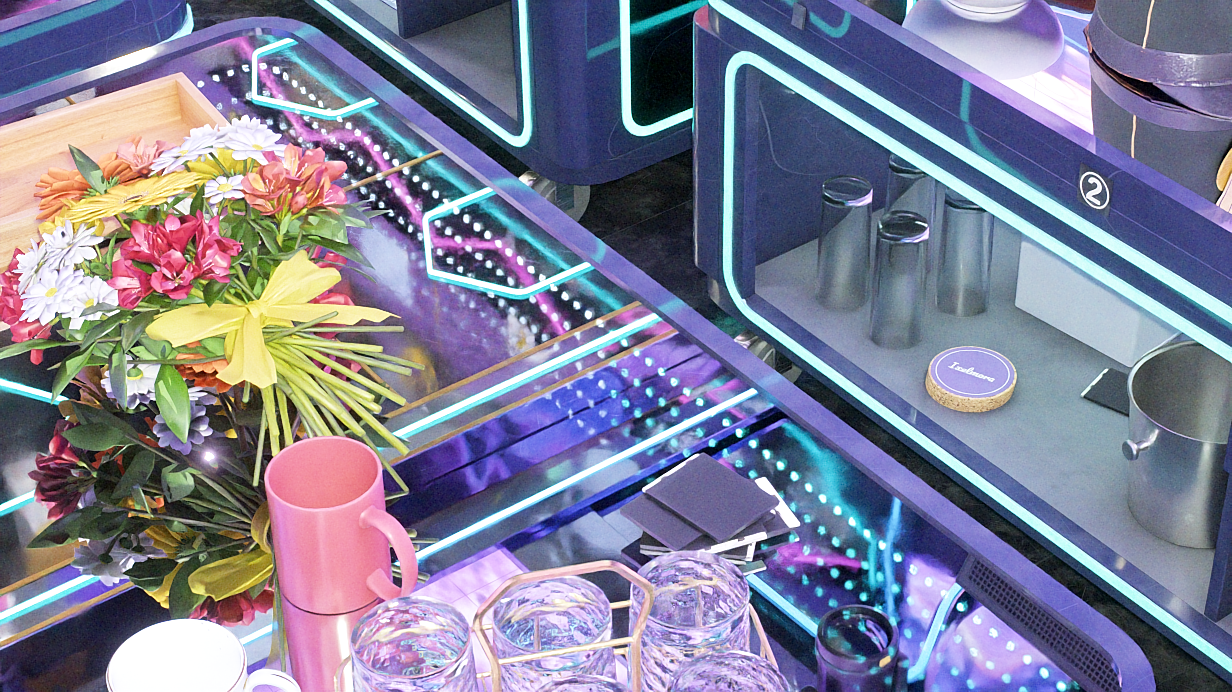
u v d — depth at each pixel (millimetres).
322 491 1690
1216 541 2335
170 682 1559
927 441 2493
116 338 1775
